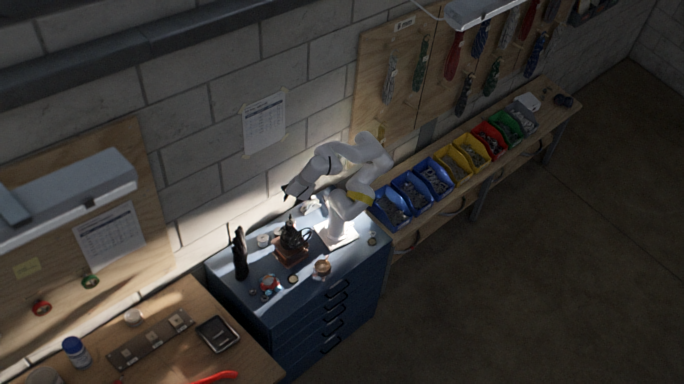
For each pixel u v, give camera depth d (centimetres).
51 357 251.4
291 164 296.0
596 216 510.5
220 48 214.0
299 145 290.6
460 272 437.8
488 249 457.3
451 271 436.1
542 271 460.0
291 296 290.7
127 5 176.5
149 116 209.2
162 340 263.4
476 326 415.8
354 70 285.6
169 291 278.0
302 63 253.5
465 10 222.8
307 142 294.3
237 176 269.0
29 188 134.8
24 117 174.4
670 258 507.1
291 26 234.2
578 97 598.8
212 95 225.7
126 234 234.8
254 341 276.0
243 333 276.6
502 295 436.8
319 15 242.3
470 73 365.9
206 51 210.1
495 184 458.2
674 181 566.7
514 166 474.6
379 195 361.4
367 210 358.4
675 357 449.3
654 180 559.2
